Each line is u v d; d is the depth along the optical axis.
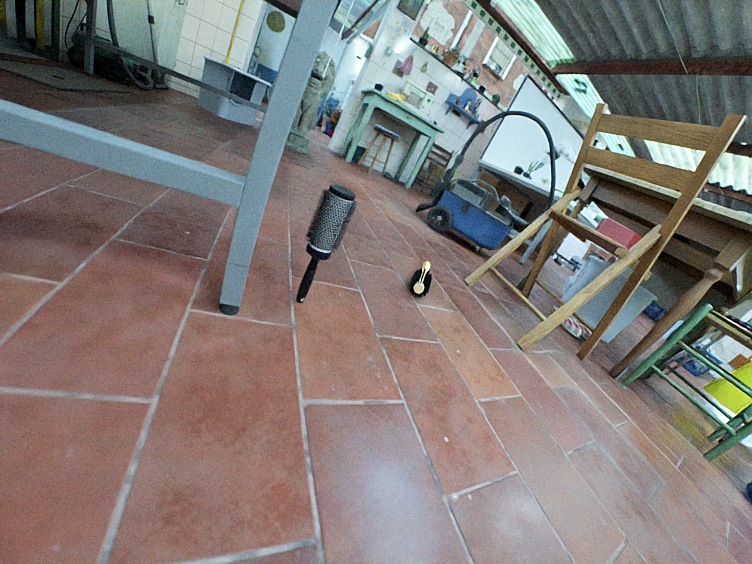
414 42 2.582
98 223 0.417
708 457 0.746
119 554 0.154
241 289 0.391
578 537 0.331
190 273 0.440
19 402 0.188
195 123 1.374
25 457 0.165
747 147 2.438
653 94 2.801
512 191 3.652
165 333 0.326
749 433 0.681
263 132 0.287
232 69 1.736
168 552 0.168
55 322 0.257
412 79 2.814
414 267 0.985
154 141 0.870
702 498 0.543
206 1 1.895
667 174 0.674
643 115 3.223
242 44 2.163
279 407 0.325
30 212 0.354
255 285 0.502
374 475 0.304
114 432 0.212
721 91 2.165
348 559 0.219
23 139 0.207
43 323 0.248
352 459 0.310
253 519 0.214
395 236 1.205
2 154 0.422
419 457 0.353
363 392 0.411
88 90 1.019
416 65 2.737
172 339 0.324
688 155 3.427
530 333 0.815
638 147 4.162
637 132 0.736
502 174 2.684
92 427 0.206
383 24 2.498
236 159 1.126
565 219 0.948
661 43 2.101
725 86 2.042
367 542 0.238
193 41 2.023
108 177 0.547
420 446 0.369
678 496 0.510
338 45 6.151
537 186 2.286
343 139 2.982
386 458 0.331
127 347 0.283
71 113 0.737
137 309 0.330
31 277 0.280
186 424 0.253
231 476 0.235
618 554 0.329
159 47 1.712
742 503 0.604
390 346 0.542
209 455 0.241
